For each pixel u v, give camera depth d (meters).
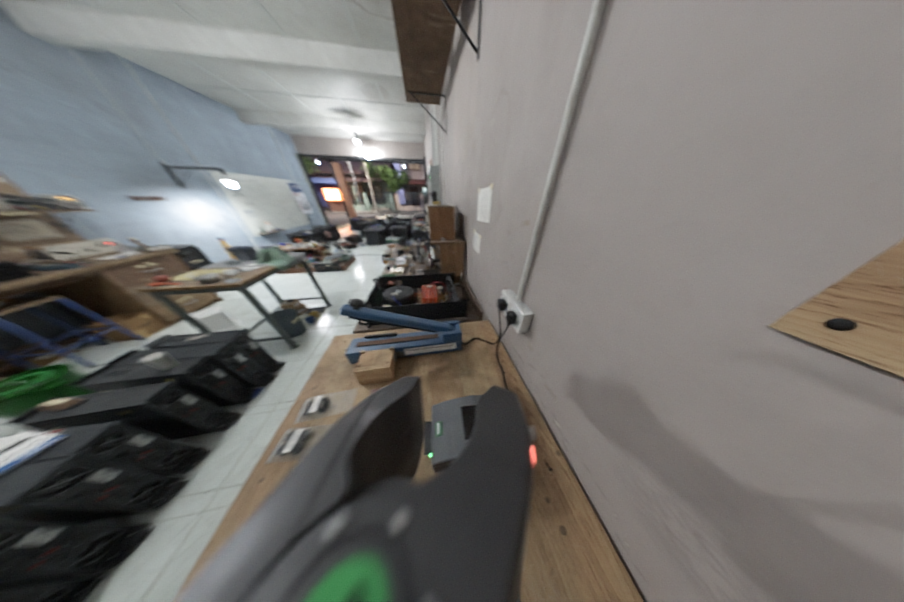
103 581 0.728
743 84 0.161
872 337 0.120
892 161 0.114
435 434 0.412
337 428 0.075
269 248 1.834
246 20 1.878
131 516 0.875
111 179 2.215
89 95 2.127
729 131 0.171
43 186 1.811
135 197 2.374
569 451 0.447
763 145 0.155
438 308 1.011
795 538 0.160
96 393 0.941
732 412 0.188
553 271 0.434
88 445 0.745
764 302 0.163
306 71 2.314
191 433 1.126
